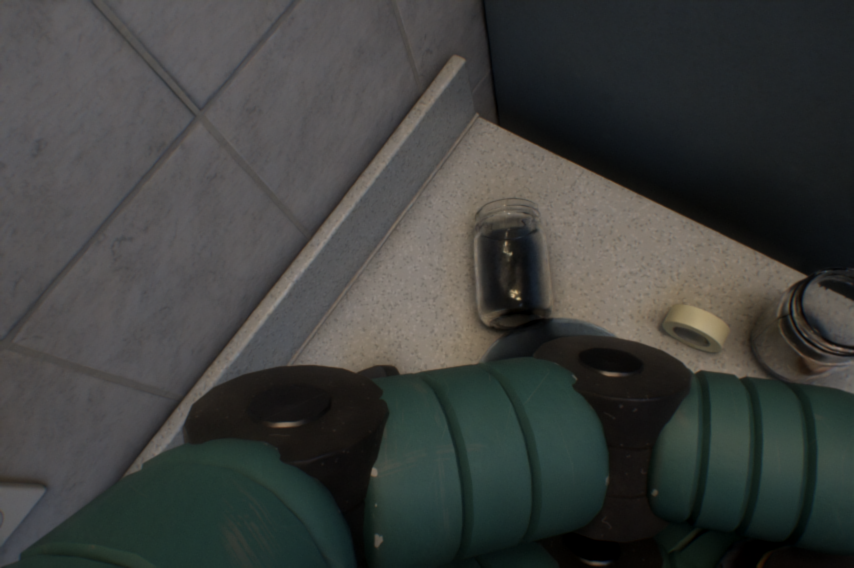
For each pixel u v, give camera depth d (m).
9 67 0.325
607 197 0.680
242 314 0.609
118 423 0.544
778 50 0.488
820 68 0.478
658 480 0.095
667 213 0.660
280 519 0.067
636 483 0.097
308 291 0.641
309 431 0.080
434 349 0.660
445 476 0.084
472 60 0.724
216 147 0.469
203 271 0.530
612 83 0.646
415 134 0.654
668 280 0.635
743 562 0.105
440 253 0.698
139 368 0.529
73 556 0.059
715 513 0.094
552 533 0.095
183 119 0.431
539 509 0.089
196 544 0.060
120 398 0.529
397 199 0.696
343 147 0.602
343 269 0.678
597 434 0.092
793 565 0.100
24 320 0.413
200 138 0.453
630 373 0.100
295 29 0.474
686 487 0.093
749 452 0.091
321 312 0.688
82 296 0.441
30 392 0.447
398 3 0.560
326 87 0.537
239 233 0.542
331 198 0.630
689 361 0.604
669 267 0.640
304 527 0.068
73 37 0.343
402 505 0.081
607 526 0.099
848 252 0.641
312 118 0.542
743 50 0.509
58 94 0.352
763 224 0.691
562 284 0.656
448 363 0.652
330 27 0.504
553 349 0.109
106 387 0.509
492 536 0.088
